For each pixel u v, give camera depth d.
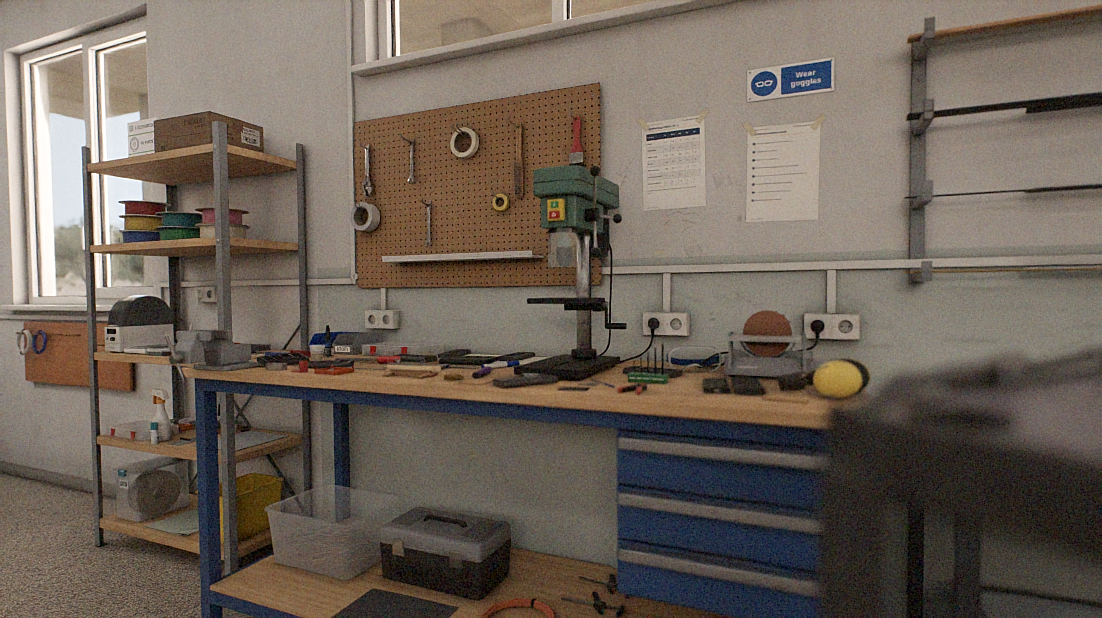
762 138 1.827
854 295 1.738
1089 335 1.519
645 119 1.977
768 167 1.822
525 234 2.152
